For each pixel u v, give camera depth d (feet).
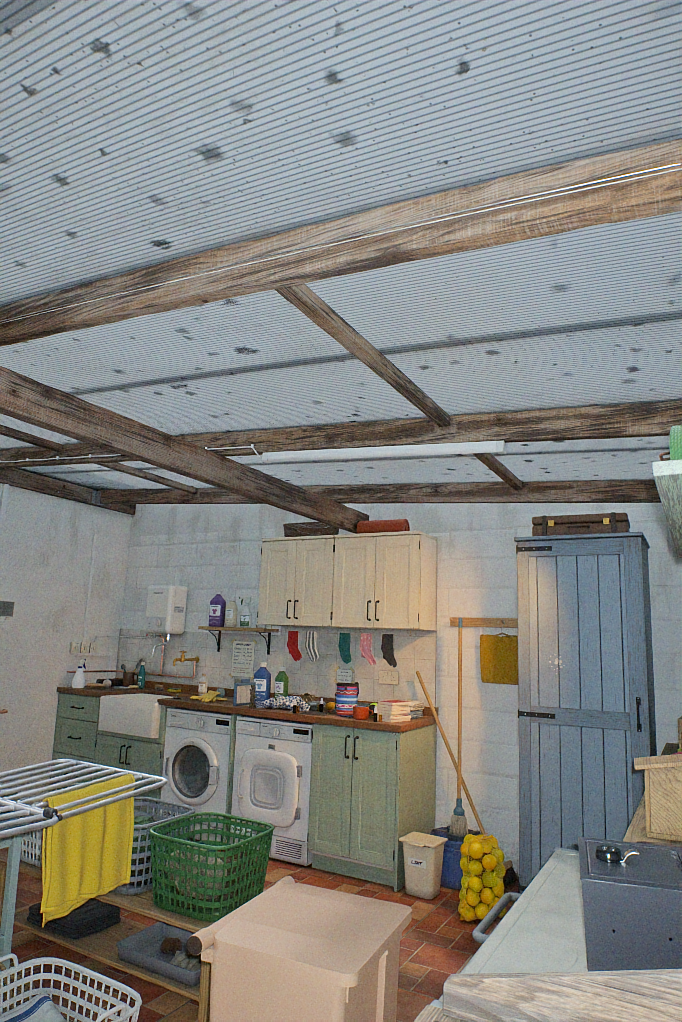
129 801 6.939
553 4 2.982
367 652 14.257
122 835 6.815
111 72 3.640
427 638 14.533
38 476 16.974
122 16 3.265
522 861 11.208
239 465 11.495
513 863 12.802
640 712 10.763
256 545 17.376
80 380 9.122
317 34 3.279
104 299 6.009
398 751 12.380
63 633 17.516
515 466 11.522
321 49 3.369
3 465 14.104
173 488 17.155
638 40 3.117
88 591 18.257
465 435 8.945
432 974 8.890
